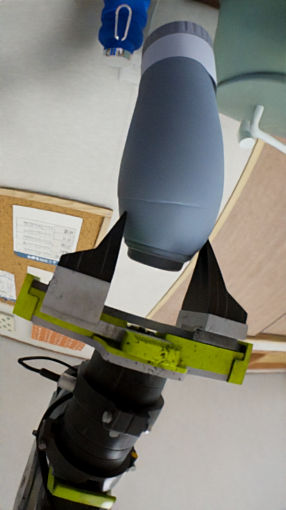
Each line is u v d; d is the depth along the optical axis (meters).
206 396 0.771
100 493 0.055
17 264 0.652
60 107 0.341
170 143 0.090
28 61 0.290
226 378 0.072
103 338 0.101
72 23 0.221
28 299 0.120
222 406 0.687
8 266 0.672
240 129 0.145
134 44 0.157
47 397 0.845
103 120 0.335
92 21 0.211
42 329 0.882
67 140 0.383
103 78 0.281
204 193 0.086
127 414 0.063
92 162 0.398
